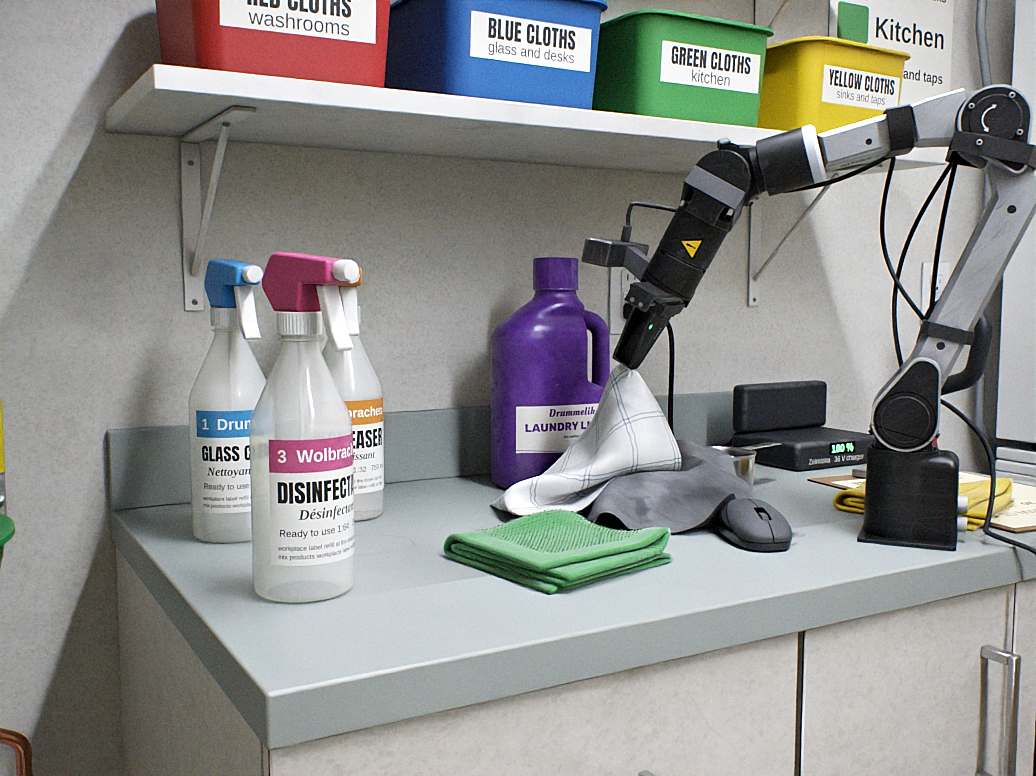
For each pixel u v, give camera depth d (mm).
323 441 796
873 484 1014
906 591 913
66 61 1101
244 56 952
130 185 1143
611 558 878
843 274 1710
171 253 1171
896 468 994
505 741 733
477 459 1369
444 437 1342
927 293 1810
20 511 1114
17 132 1083
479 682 699
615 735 782
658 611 786
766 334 1635
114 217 1137
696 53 1204
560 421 1257
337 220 1266
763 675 855
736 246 1589
